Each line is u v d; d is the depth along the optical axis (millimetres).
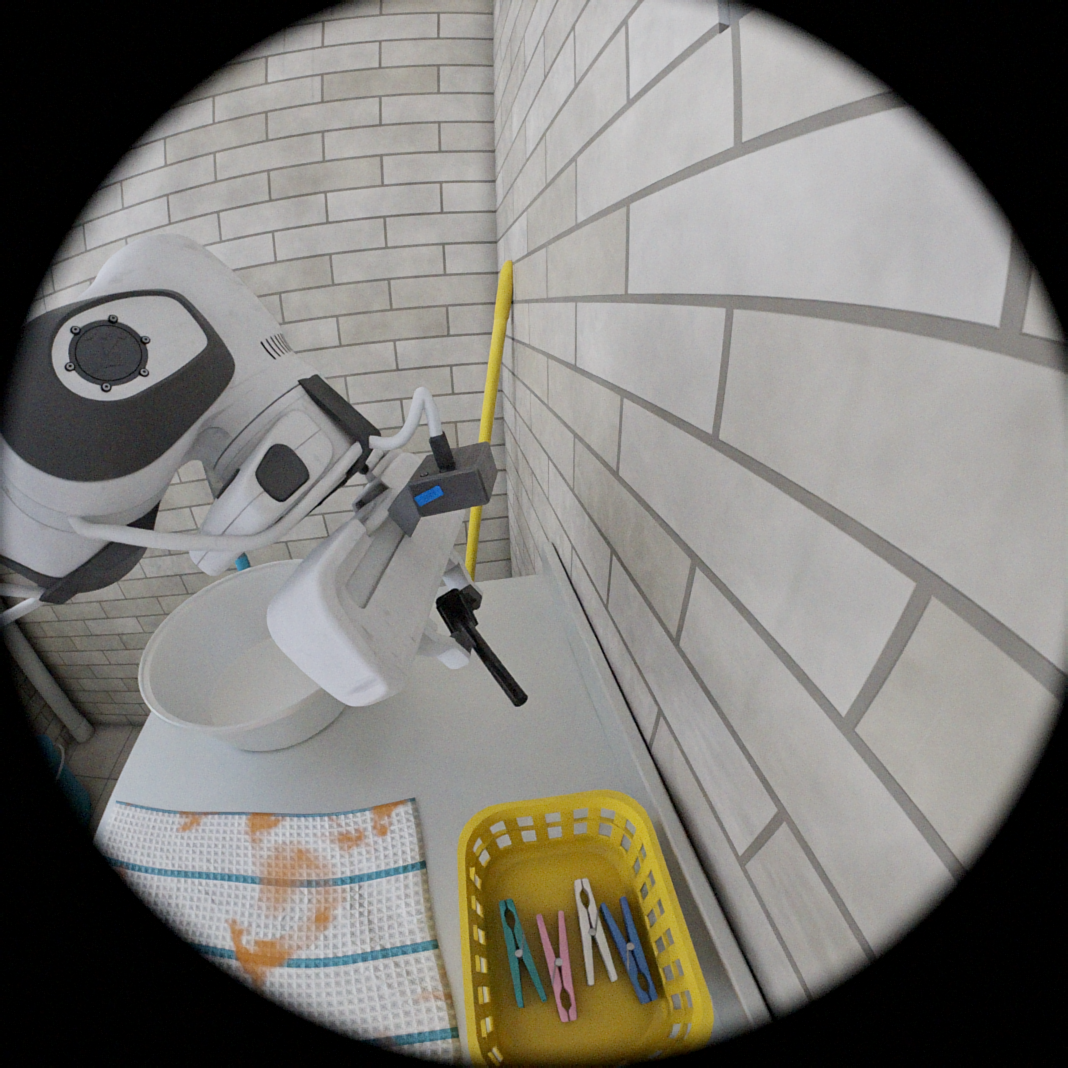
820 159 99
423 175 705
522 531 873
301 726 330
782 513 153
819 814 132
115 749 1047
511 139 544
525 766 344
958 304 73
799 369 133
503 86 552
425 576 266
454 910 234
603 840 273
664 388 234
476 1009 140
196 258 175
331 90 578
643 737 319
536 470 648
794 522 147
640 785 287
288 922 209
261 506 165
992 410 71
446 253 789
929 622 93
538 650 472
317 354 821
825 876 124
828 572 132
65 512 121
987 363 70
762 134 118
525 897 243
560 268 397
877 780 107
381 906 230
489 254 808
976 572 79
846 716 123
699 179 162
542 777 334
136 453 130
